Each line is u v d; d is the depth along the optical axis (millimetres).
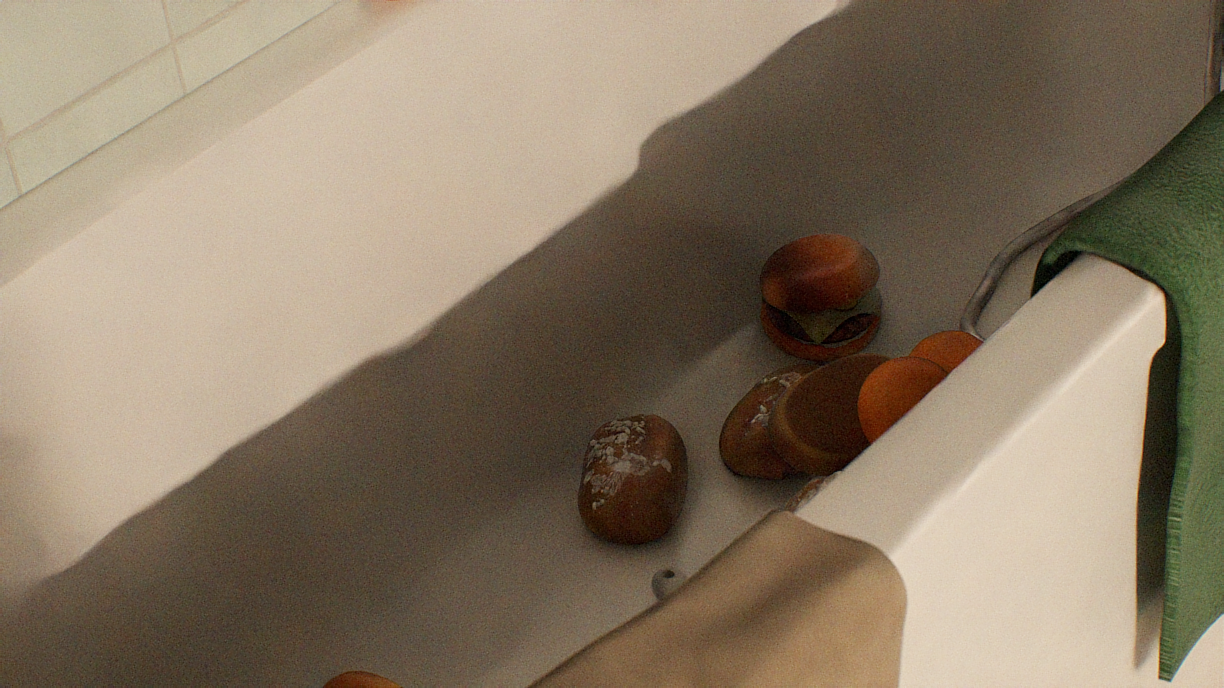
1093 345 1358
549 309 1973
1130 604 1538
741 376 2085
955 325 2116
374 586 1871
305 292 1760
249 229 1699
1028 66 2250
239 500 1758
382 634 1859
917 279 2176
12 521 1583
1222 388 1456
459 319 1895
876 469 1291
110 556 1667
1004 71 2256
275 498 1786
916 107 2248
